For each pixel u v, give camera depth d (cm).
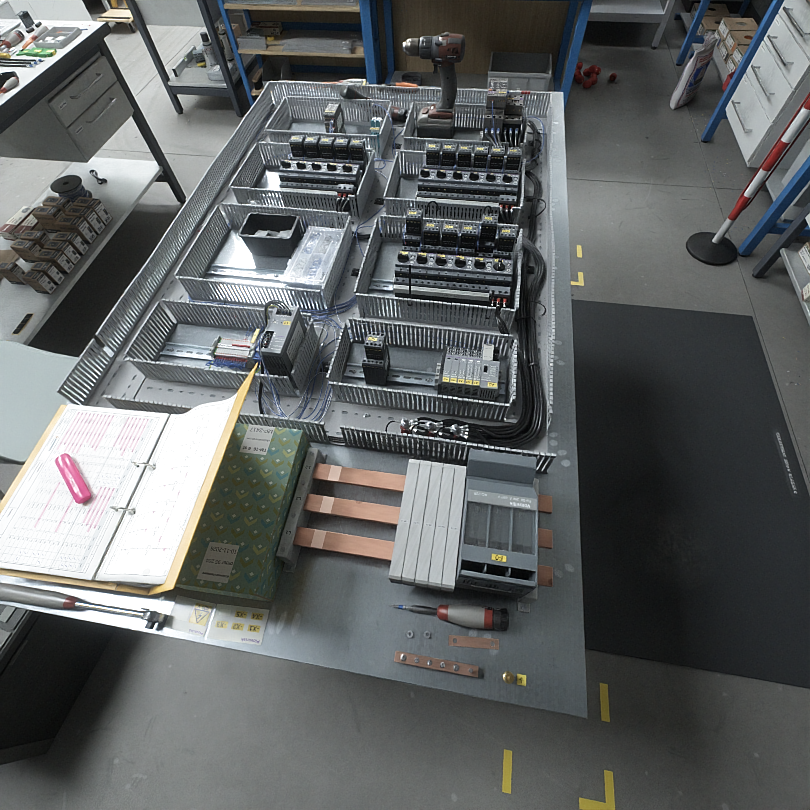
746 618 146.3
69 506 73.0
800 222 198.4
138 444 78.6
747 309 216.6
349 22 305.4
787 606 147.8
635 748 130.0
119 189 243.9
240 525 70.3
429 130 141.4
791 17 212.5
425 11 293.4
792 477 171.0
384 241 119.1
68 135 196.2
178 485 67.7
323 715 136.5
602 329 212.5
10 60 182.7
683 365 200.0
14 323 193.5
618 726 132.8
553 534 77.3
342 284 111.1
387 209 119.5
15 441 139.3
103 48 206.5
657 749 129.7
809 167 193.0
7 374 152.1
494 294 96.7
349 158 126.6
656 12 349.5
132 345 92.9
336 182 121.3
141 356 95.8
